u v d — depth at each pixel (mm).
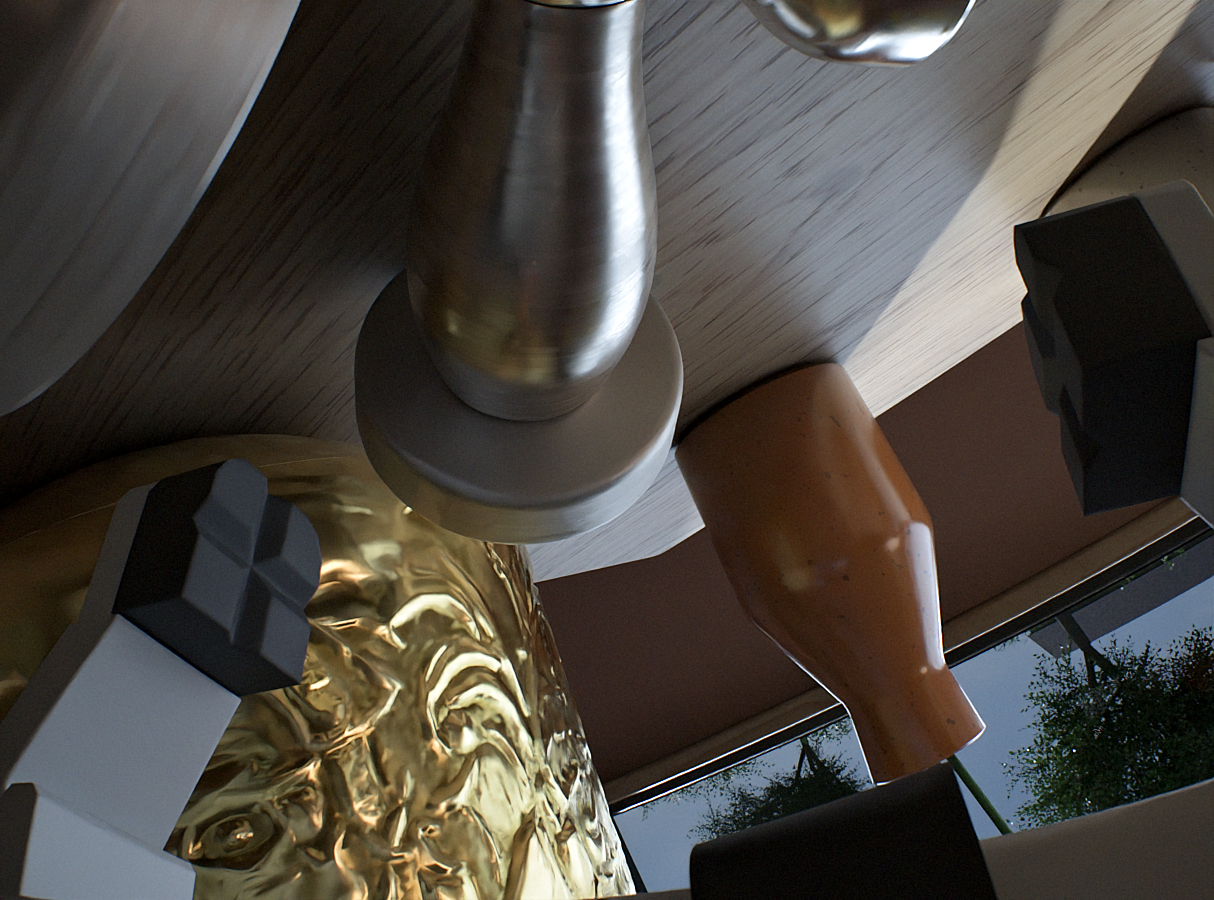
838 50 88
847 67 154
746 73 144
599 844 161
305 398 177
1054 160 235
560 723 168
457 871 131
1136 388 60
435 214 107
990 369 862
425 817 132
